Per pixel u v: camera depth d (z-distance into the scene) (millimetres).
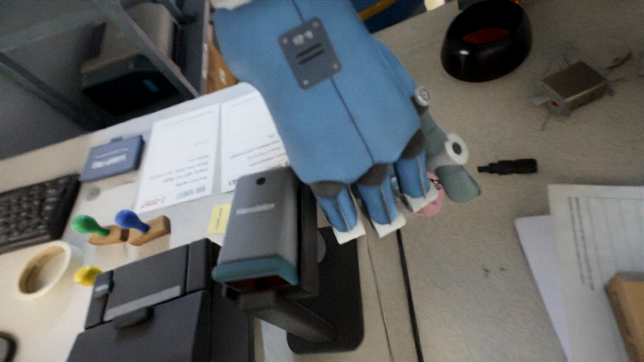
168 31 1547
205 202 628
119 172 724
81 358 404
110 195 713
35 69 1366
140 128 789
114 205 695
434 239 469
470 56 530
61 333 589
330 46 268
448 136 327
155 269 441
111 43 1483
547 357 382
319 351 438
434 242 467
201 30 1648
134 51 1407
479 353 399
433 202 493
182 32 1628
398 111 275
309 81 268
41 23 1133
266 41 263
